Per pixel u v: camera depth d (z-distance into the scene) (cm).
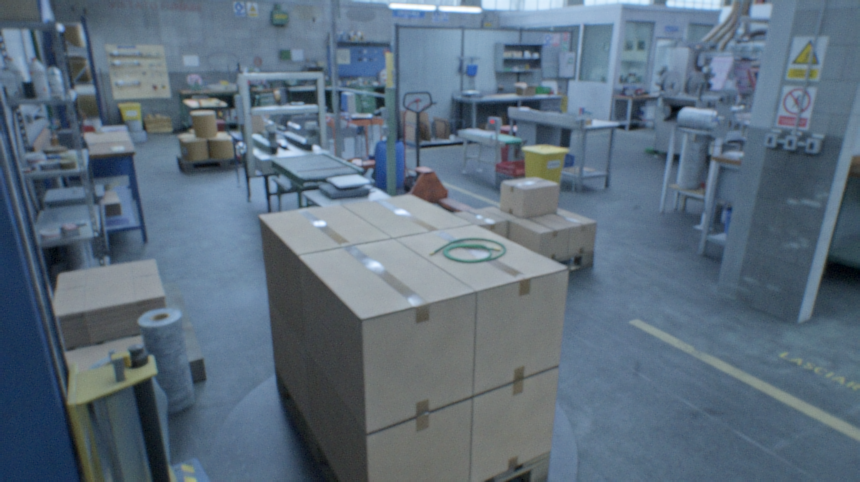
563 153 666.5
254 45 1286.0
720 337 354.6
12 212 147.7
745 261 398.0
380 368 164.5
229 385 299.9
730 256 407.4
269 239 242.5
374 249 211.5
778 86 359.6
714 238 488.5
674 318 379.5
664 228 573.7
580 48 1359.2
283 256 225.2
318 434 221.8
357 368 166.2
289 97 1361.3
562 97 1220.4
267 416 263.0
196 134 837.3
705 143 535.2
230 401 286.3
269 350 335.1
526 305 188.8
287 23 1293.8
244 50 1278.1
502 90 1160.0
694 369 318.5
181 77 1228.2
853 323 374.4
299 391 239.4
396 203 275.5
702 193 584.5
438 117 1075.3
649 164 901.5
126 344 309.5
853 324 373.0
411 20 1465.6
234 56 1271.0
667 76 902.9
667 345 344.4
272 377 294.3
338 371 183.8
